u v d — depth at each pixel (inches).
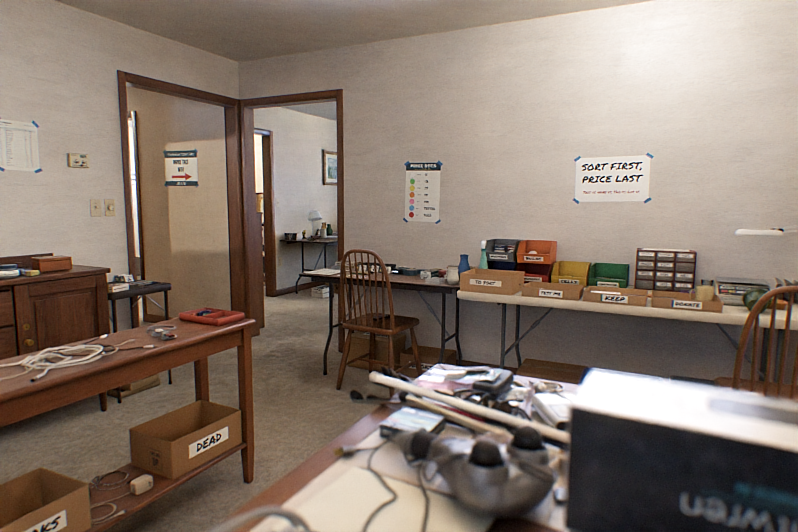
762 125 115.41
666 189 125.09
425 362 145.31
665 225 126.01
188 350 78.50
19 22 117.78
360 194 162.69
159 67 150.89
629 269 130.64
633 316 131.40
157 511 83.89
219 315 91.11
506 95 139.48
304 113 283.21
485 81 141.57
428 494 34.72
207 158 189.42
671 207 125.03
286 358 165.31
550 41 133.11
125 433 111.76
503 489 30.28
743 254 119.58
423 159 152.05
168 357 75.30
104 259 139.38
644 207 127.62
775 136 114.59
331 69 162.47
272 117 260.31
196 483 92.24
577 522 22.38
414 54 149.79
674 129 123.00
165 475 79.24
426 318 157.17
